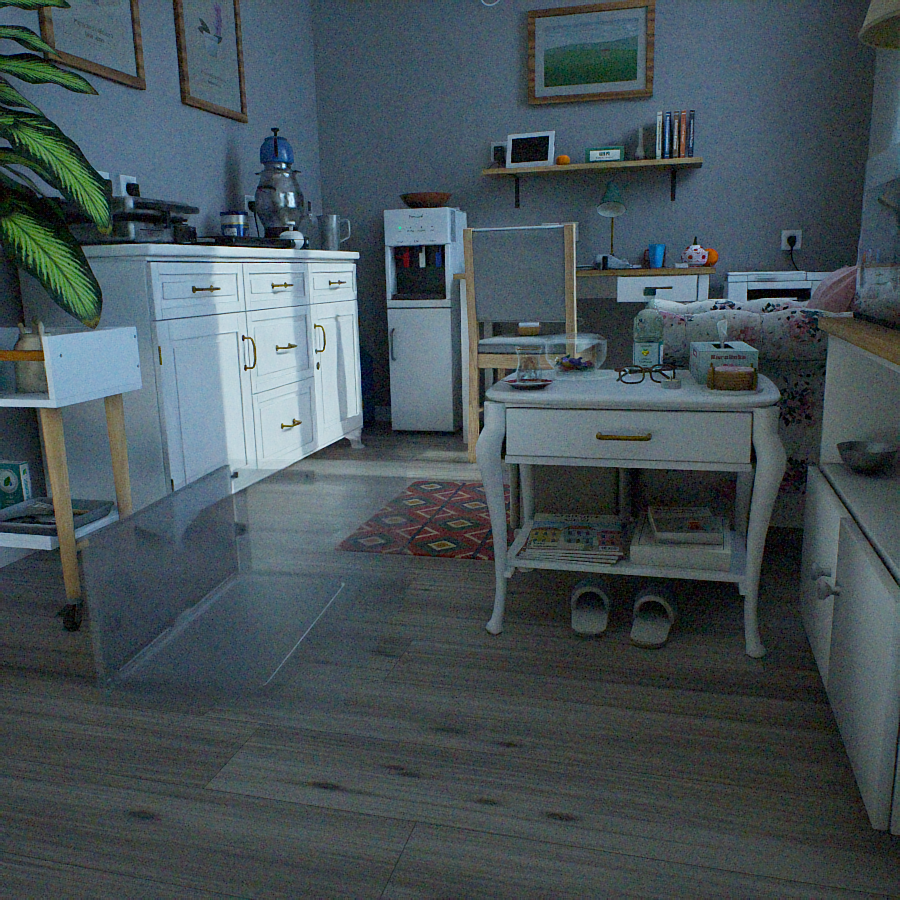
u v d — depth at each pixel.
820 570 1.344
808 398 2.017
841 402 1.560
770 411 1.547
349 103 4.117
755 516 1.600
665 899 1.029
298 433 3.095
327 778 1.292
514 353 3.297
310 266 3.141
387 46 4.012
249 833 1.169
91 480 2.386
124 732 1.438
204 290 2.389
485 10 3.861
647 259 3.904
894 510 1.274
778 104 3.627
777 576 2.080
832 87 3.561
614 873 1.075
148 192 2.880
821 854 1.100
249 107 3.526
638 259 3.914
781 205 3.707
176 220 2.464
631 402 1.598
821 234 3.690
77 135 2.535
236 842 1.151
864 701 1.086
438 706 1.498
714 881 1.057
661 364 1.761
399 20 3.972
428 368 3.905
